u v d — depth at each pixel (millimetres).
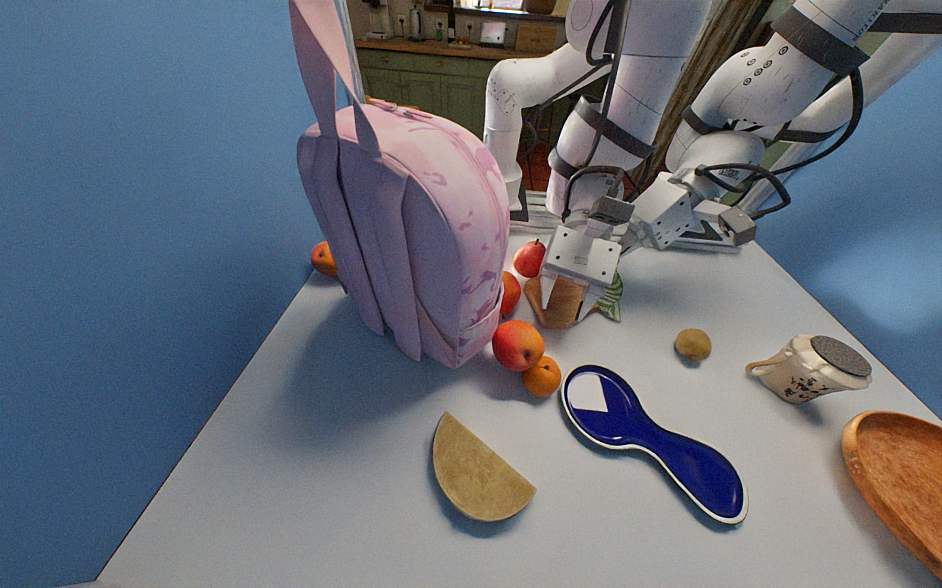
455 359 365
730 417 393
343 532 286
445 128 242
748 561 289
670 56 293
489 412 378
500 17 2568
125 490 270
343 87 585
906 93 477
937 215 431
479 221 235
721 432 378
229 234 354
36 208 199
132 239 256
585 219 410
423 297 299
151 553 267
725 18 1866
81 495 239
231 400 369
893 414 362
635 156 366
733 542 299
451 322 307
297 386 387
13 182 188
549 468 336
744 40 2521
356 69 581
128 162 247
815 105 443
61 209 211
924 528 307
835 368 356
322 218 281
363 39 2339
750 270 628
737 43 2541
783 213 652
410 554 278
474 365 425
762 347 481
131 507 277
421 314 322
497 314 361
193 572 261
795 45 311
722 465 341
